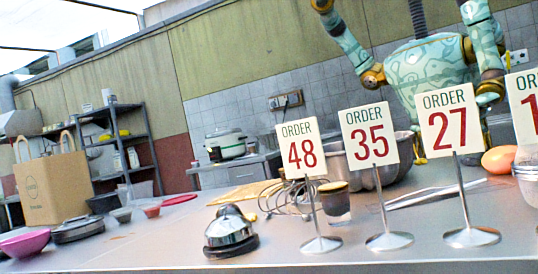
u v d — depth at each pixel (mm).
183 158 3766
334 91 3018
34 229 1238
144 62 3846
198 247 591
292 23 3105
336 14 1146
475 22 859
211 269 486
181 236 690
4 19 3221
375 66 1263
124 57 3959
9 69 4726
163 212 1018
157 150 3905
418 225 474
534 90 358
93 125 4278
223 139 2826
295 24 3095
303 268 428
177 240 666
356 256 416
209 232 523
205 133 3613
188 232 711
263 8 3203
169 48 3686
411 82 1129
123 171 3688
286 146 479
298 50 3110
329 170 735
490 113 2458
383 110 425
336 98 3017
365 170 705
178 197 1241
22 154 4933
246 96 3372
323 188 556
